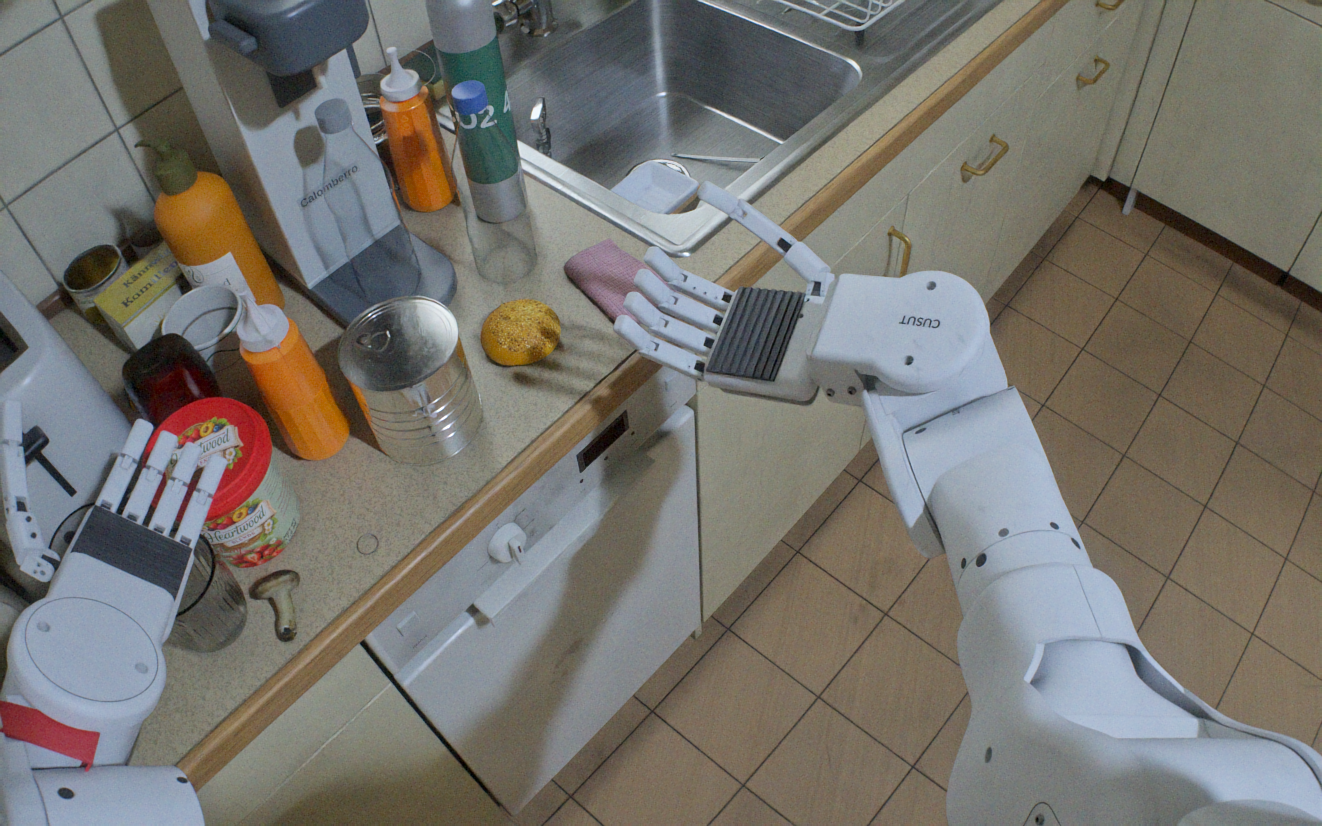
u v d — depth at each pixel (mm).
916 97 1116
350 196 911
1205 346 1997
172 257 912
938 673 1589
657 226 988
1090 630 415
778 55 1245
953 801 402
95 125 909
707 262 956
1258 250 2017
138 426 615
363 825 987
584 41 1251
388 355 762
